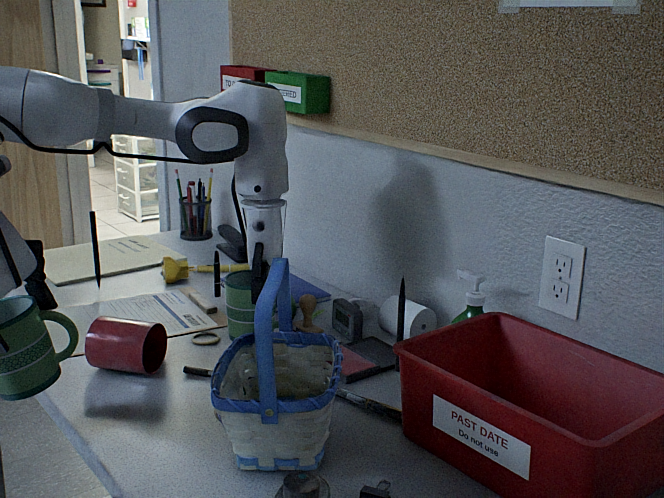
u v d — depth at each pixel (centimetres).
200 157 117.5
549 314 116.1
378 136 139.3
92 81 783.8
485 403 88.5
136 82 587.3
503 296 123.0
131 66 589.7
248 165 120.7
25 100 109.1
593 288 109.1
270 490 90.5
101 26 823.5
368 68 138.2
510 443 86.6
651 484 90.7
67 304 145.7
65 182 304.8
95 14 816.8
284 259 99.4
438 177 130.5
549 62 107.0
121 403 109.6
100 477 96.1
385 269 146.2
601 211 106.0
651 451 87.7
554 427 80.8
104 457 96.4
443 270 133.3
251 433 90.4
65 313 140.4
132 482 91.4
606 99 100.9
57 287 154.4
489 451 89.6
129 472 93.4
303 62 154.0
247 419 89.4
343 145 150.4
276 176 121.8
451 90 122.7
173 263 157.9
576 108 104.7
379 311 134.5
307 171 162.0
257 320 83.2
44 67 284.0
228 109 117.7
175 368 120.7
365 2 136.0
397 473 94.6
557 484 82.7
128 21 579.8
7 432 271.6
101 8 819.0
